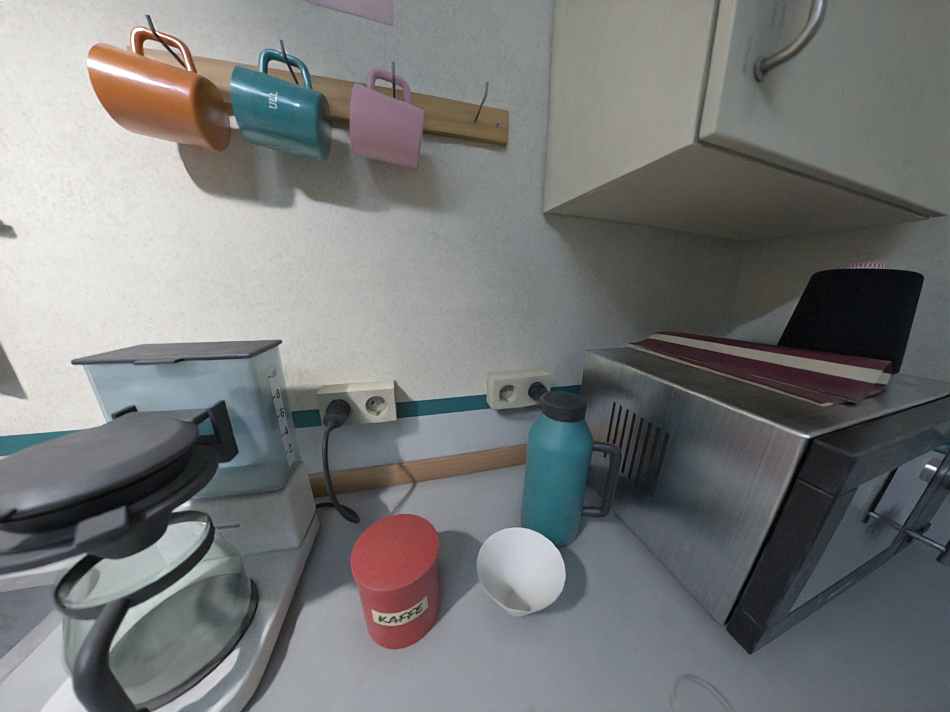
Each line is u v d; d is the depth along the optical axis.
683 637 0.313
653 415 0.403
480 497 0.549
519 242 0.526
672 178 0.321
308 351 0.471
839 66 0.243
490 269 0.525
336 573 0.386
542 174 0.502
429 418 0.573
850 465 0.209
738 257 0.707
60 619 0.302
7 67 0.283
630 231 0.589
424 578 0.290
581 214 0.515
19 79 0.289
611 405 0.491
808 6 0.215
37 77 0.292
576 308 0.602
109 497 0.184
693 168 0.290
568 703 0.260
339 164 0.409
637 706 0.257
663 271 0.645
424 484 0.581
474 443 0.621
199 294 0.402
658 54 0.261
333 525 0.468
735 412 0.293
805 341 0.419
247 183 0.382
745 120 0.229
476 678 0.279
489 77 0.433
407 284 0.489
